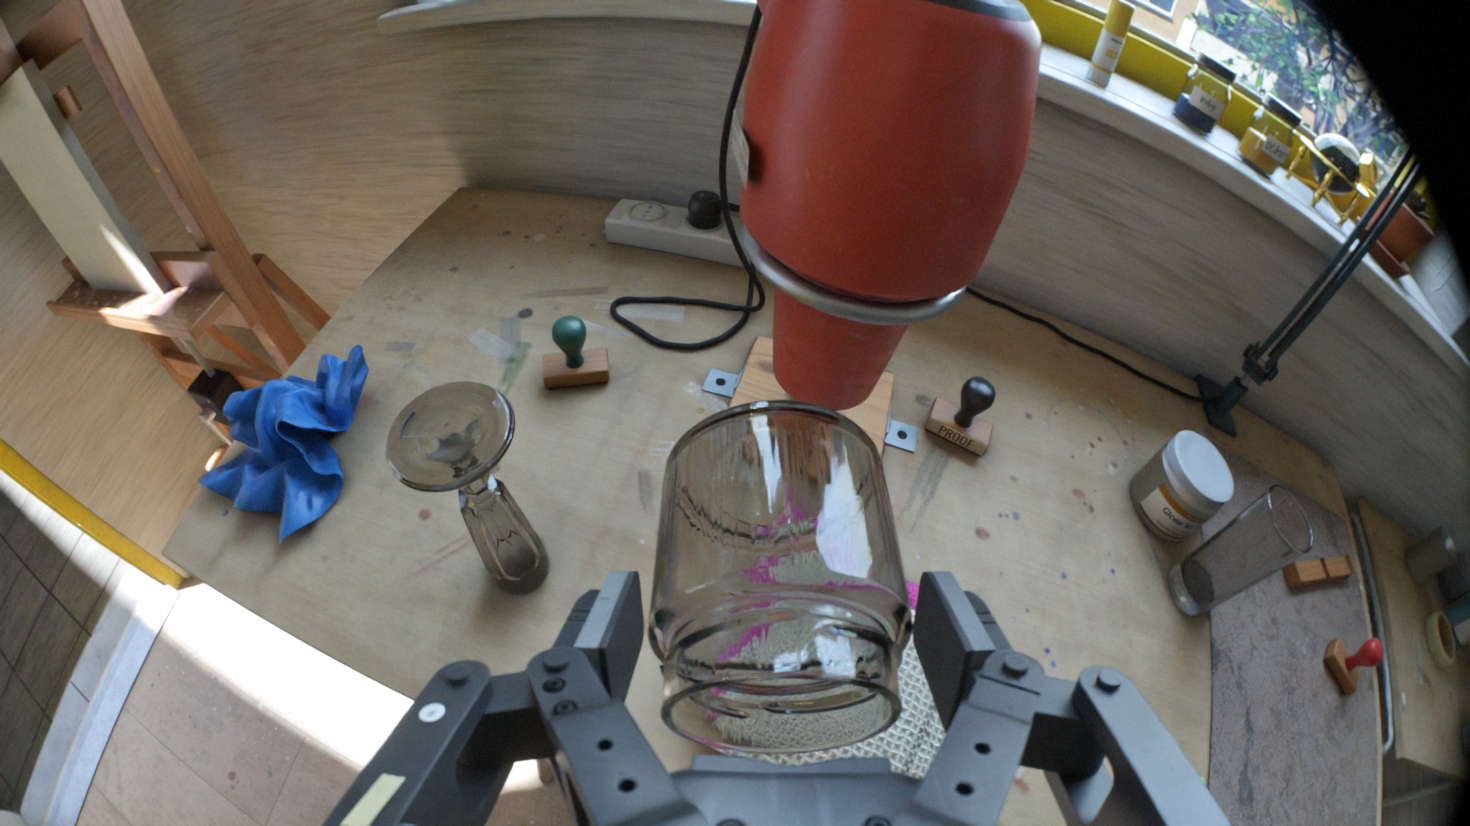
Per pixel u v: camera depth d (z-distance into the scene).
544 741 0.110
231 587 0.460
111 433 0.979
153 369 1.042
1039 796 0.353
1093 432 0.504
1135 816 0.064
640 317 0.587
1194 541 0.440
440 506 0.489
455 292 0.626
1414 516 0.424
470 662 0.112
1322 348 0.396
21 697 1.146
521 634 0.433
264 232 0.985
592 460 0.504
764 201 0.166
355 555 0.470
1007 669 0.094
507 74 0.583
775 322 0.237
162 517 1.188
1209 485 0.382
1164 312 0.512
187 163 0.469
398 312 0.617
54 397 0.807
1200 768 0.341
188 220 0.521
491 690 0.108
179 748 1.104
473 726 0.100
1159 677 0.383
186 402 1.169
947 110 0.112
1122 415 0.515
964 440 0.485
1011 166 0.128
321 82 0.634
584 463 0.503
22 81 0.275
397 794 0.080
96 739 1.096
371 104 0.661
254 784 1.072
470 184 0.762
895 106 0.116
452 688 0.105
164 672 1.195
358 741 1.124
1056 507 0.465
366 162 0.766
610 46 0.520
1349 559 0.388
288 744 1.118
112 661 1.202
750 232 0.184
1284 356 0.443
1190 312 0.490
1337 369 0.397
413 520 0.484
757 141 0.152
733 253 0.606
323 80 0.630
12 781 1.017
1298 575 0.387
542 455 0.509
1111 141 0.392
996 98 0.108
